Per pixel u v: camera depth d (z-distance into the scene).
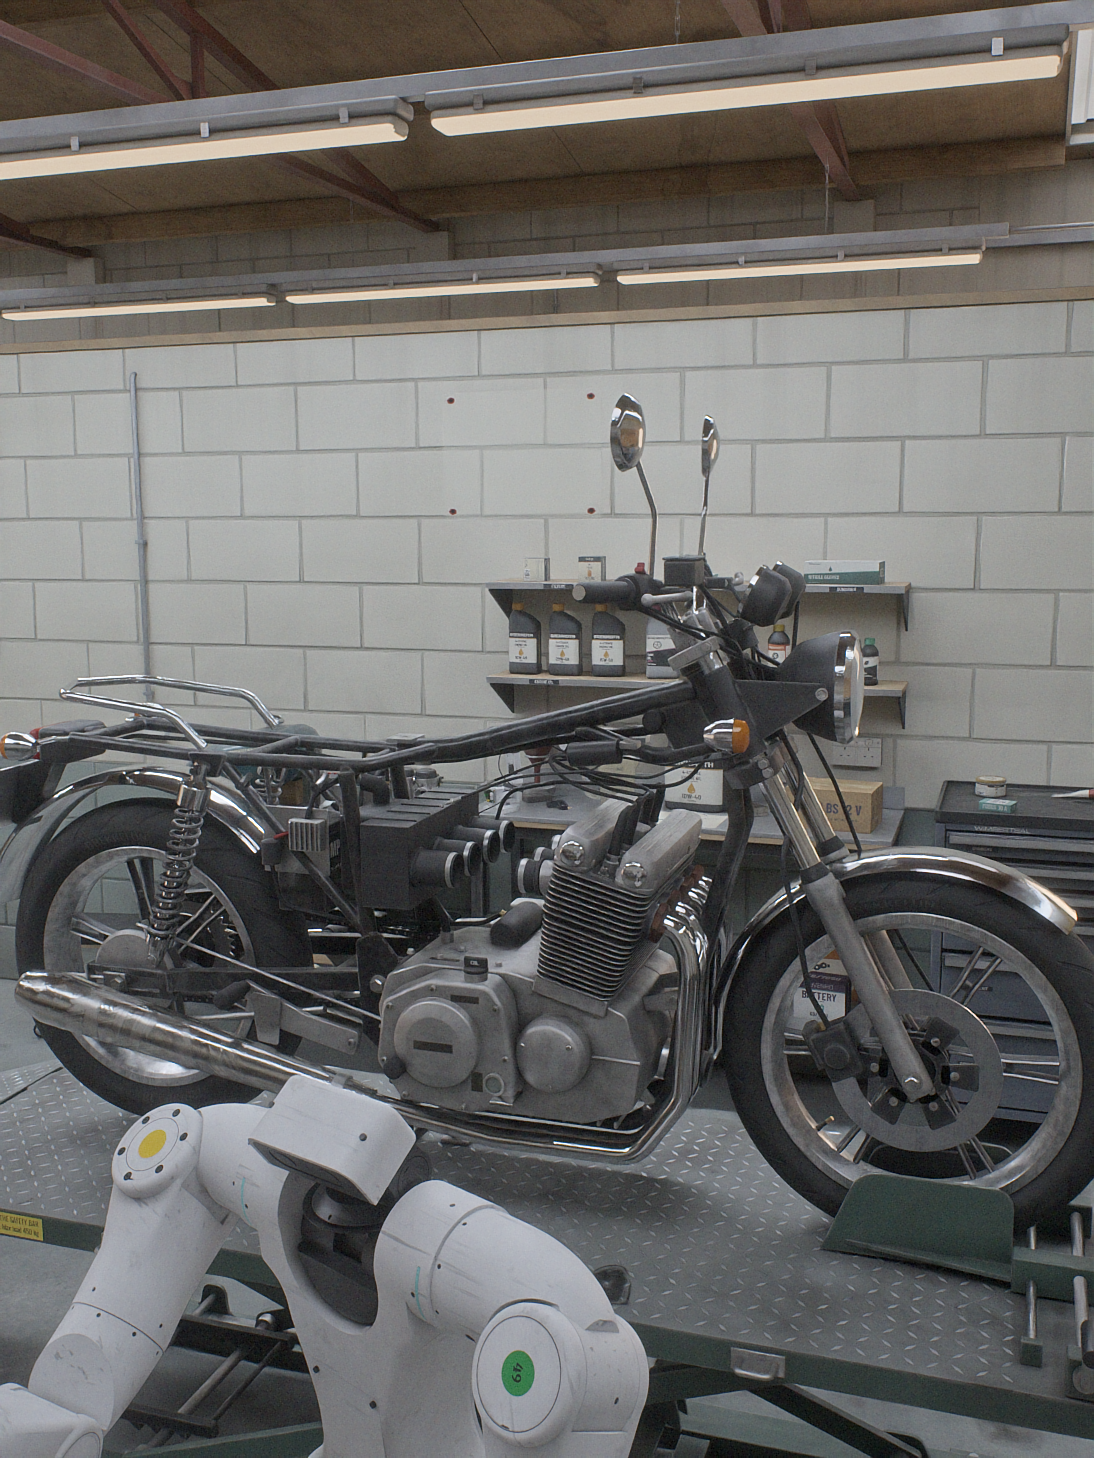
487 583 4.485
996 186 6.405
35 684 5.373
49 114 6.346
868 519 4.305
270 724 2.771
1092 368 4.045
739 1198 2.536
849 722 2.222
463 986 2.327
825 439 4.314
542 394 4.574
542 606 4.680
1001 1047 3.932
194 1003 5.342
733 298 6.850
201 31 5.119
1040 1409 1.975
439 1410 1.220
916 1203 2.288
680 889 2.448
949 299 4.127
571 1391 0.987
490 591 4.507
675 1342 2.140
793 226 6.713
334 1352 1.208
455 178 6.832
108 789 5.338
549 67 3.410
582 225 7.032
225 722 5.133
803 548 4.381
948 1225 2.277
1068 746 4.219
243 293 6.527
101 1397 1.217
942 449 4.208
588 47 5.503
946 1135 2.271
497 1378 1.022
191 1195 1.294
